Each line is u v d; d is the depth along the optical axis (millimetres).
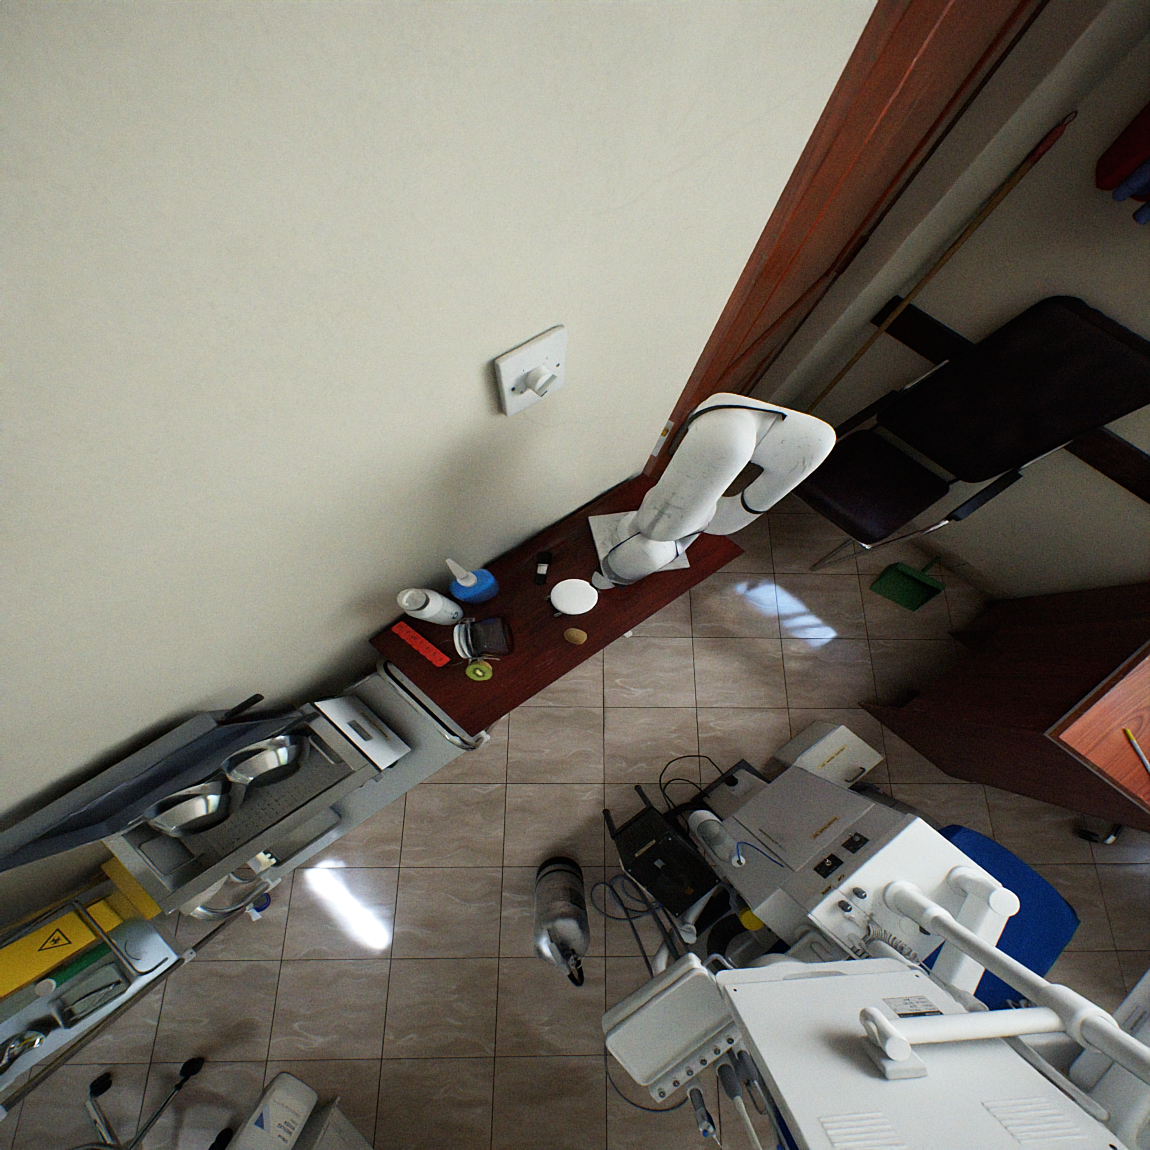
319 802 788
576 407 543
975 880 891
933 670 1838
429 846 1622
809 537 1965
